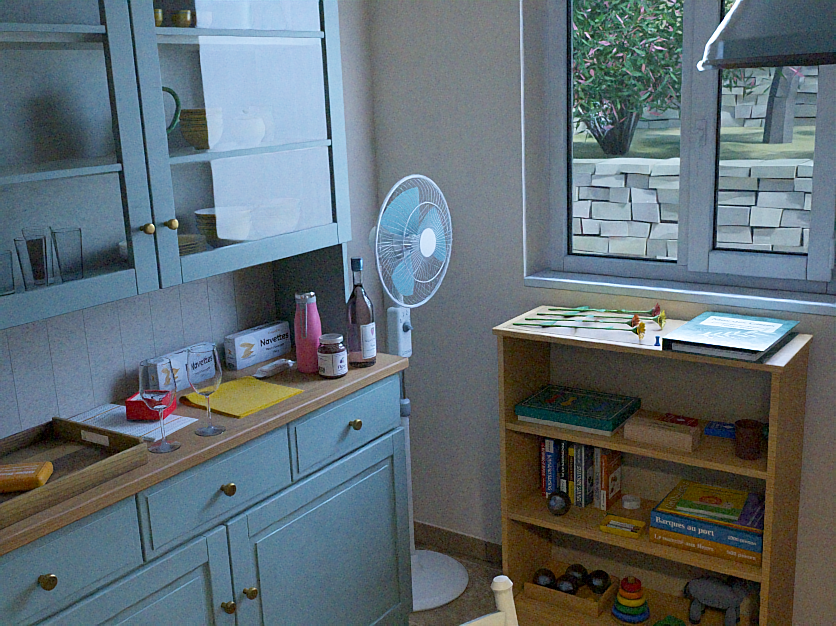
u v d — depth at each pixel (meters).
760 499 2.564
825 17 0.384
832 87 2.397
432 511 3.367
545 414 2.671
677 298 2.658
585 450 2.753
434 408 3.256
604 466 2.734
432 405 3.258
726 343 2.290
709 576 2.694
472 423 3.176
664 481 2.789
